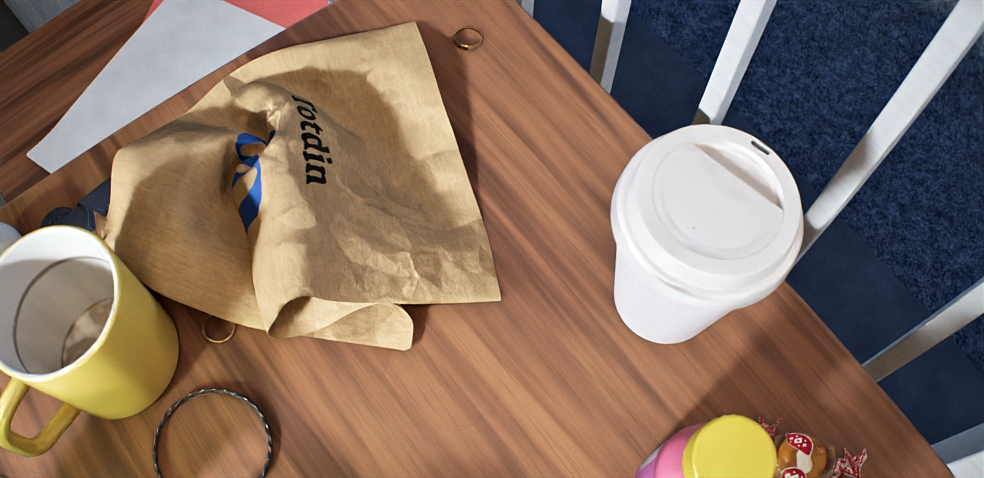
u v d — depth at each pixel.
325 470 0.428
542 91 0.531
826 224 0.527
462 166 0.499
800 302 0.470
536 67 0.539
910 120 0.407
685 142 0.367
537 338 0.461
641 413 0.442
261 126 0.504
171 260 0.441
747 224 0.351
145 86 0.847
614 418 0.441
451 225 0.486
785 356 0.456
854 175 0.471
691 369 0.453
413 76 0.518
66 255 0.405
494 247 0.484
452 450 0.434
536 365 0.454
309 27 0.554
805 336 0.461
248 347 0.457
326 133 0.477
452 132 0.505
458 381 0.450
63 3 1.289
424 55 0.526
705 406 0.444
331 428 0.438
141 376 0.406
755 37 0.489
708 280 0.344
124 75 0.854
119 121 0.828
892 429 0.437
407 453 0.433
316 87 0.528
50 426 0.401
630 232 0.361
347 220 0.446
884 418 0.440
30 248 0.385
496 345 0.459
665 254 0.345
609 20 0.608
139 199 0.448
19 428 0.433
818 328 0.463
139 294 0.396
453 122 0.521
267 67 0.533
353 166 0.479
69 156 0.810
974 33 0.337
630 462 0.431
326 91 0.526
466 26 0.554
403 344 0.454
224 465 0.428
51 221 0.488
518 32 0.552
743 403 0.444
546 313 0.467
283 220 0.426
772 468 0.317
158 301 0.445
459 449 0.434
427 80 0.515
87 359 0.354
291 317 0.462
